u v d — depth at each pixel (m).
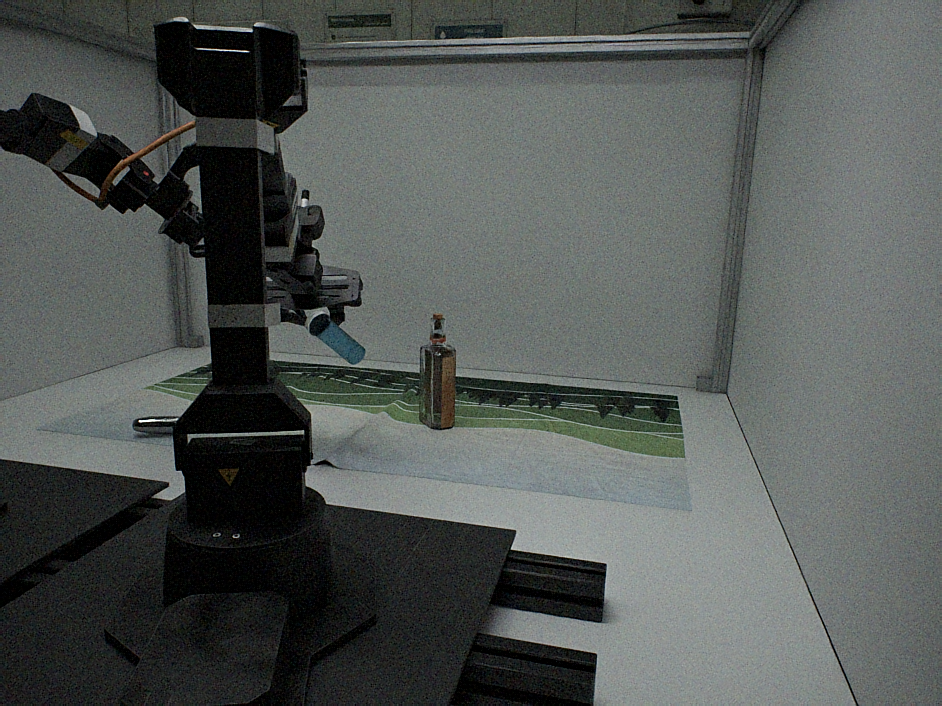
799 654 0.602
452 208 1.508
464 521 0.833
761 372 1.059
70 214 1.370
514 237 1.489
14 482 0.798
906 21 0.557
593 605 0.639
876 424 0.552
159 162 1.607
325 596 0.558
